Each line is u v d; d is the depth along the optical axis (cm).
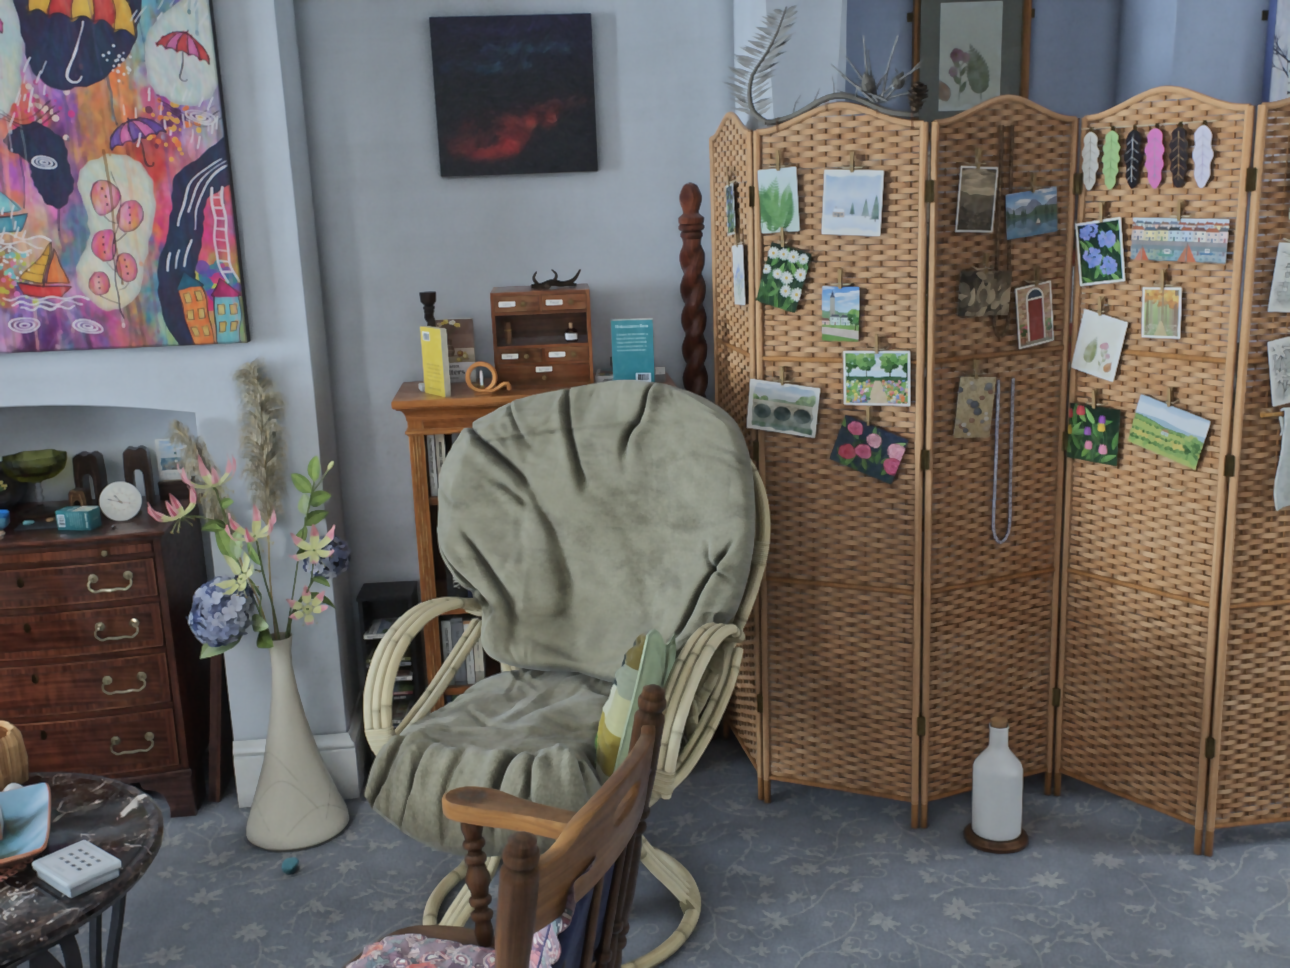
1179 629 310.1
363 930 296.5
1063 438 324.4
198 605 321.3
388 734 282.2
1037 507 327.0
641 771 174.5
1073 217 312.2
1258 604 301.7
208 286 323.1
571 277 364.5
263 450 332.5
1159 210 296.0
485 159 352.1
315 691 354.0
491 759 251.4
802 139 304.5
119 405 331.6
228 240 321.0
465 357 357.6
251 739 355.4
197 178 317.0
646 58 353.0
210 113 313.9
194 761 355.4
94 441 369.4
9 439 367.1
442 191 355.9
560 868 156.5
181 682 348.7
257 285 327.9
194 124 314.2
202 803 360.8
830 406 316.8
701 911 298.8
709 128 358.8
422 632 384.4
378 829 342.3
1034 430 321.7
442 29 343.4
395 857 327.8
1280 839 322.1
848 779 338.2
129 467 358.3
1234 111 279.2
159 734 347.3
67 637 336.5
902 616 321.4
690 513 303.4
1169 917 290.7
